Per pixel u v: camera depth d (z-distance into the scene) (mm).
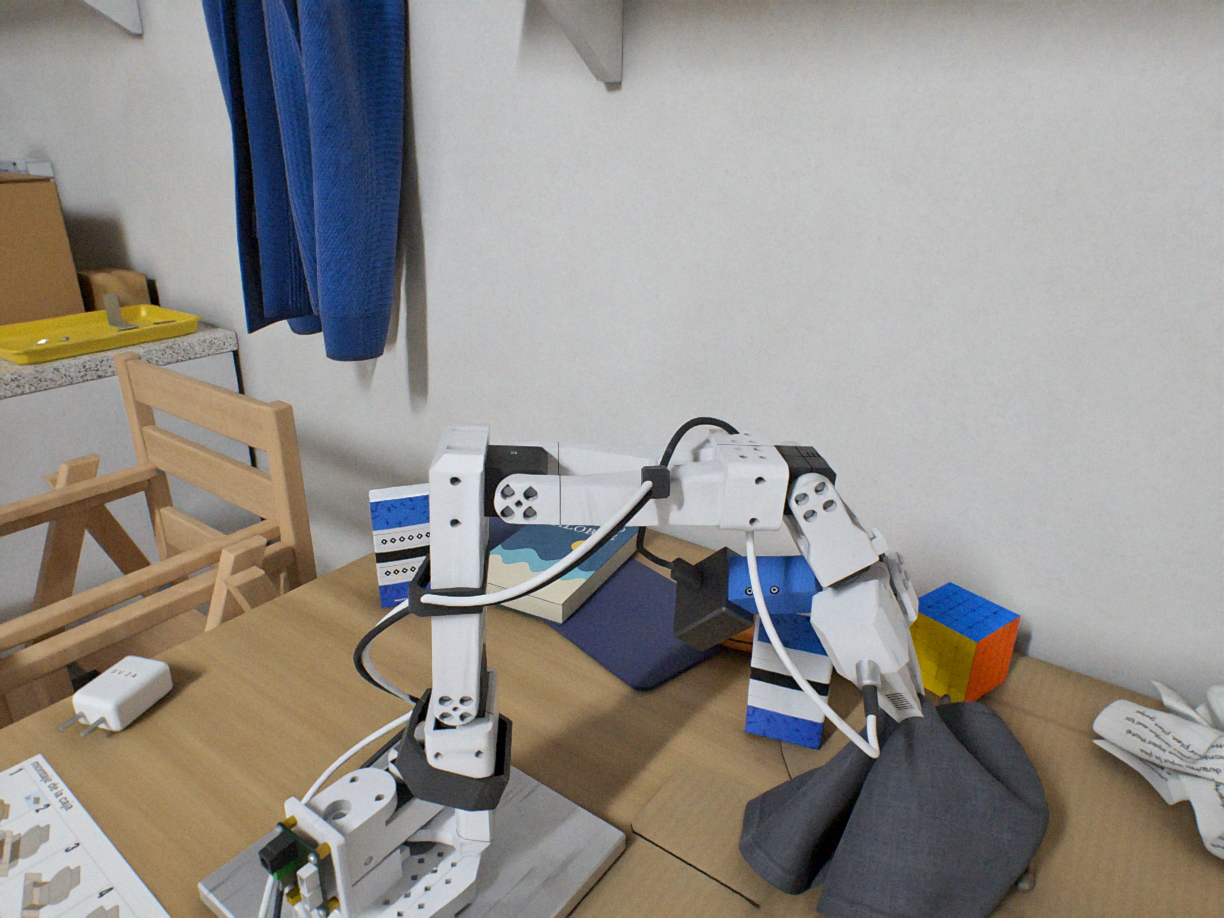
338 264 866
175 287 1354
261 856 377
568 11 669
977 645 586
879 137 631
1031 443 633
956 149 602
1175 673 621
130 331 1171
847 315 689
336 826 390
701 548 844
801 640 538
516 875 452
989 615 617
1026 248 594
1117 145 544
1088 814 516
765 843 441
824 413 728
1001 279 610
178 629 1067
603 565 759
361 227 870
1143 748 539
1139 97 529
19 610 1118
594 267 831
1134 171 543
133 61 1222
